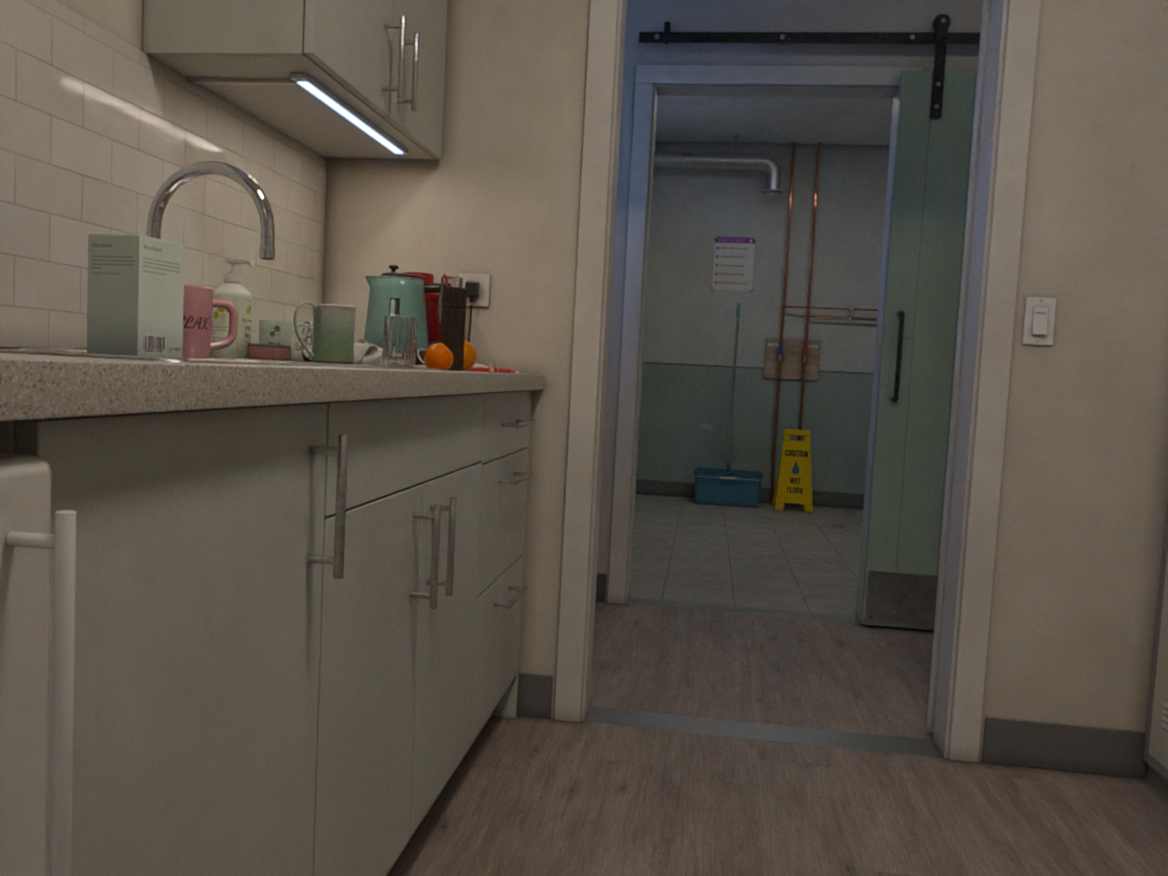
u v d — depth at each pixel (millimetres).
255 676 987
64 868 602
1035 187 2251
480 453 1918
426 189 2454
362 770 1331
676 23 3624
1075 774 2303
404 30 1969
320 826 1189
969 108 3442
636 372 3716
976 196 2375
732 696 2744
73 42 1494
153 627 795
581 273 2401
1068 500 2285
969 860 1853
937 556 3554
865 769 2268
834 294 7030
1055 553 2296
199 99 1861
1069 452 2277
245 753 975
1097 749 2305
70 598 591
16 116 1383
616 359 3735
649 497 7154
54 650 591
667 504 6812
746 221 7085
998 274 2264
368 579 1309
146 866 806
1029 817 2055
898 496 3560
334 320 1855
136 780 784
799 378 7088
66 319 1516
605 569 3793
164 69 1739
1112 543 2277
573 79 2385
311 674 1132
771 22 3576
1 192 1363
